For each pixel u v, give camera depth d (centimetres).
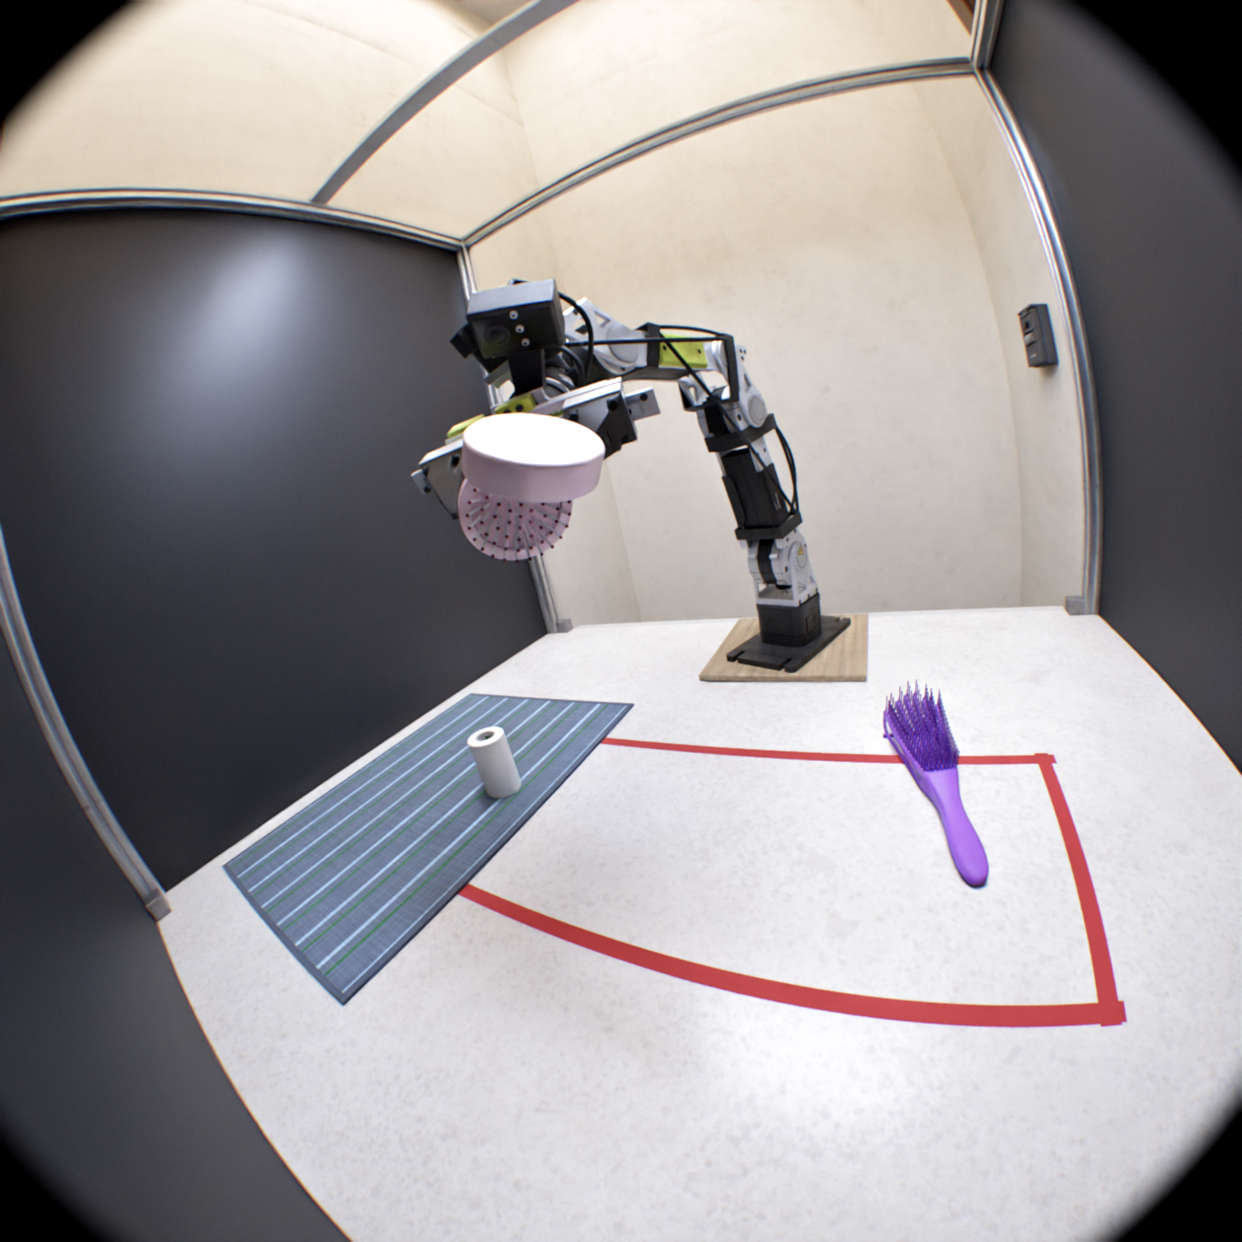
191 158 38.6
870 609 135.6
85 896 19.9
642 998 27.1
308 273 59.0
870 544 128.7
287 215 52.0
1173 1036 8.5
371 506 75.2
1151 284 22.0
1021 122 28.4
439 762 65.2
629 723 65.5
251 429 55.7
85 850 26.4
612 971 29.8
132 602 42.6
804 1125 16.1
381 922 37.0
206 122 37.2
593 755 59.7
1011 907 23.5
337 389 67.6
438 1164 16.5
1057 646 51.4
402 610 81.0
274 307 55.3
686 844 41.1
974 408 98.6
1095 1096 9.2
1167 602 34.1
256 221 48.3
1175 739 27.2
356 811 56.2
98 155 23.8
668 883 37.1
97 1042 9.0
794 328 114.6
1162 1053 8.3
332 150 62.4
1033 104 23.0
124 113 23.0
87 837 29.4
